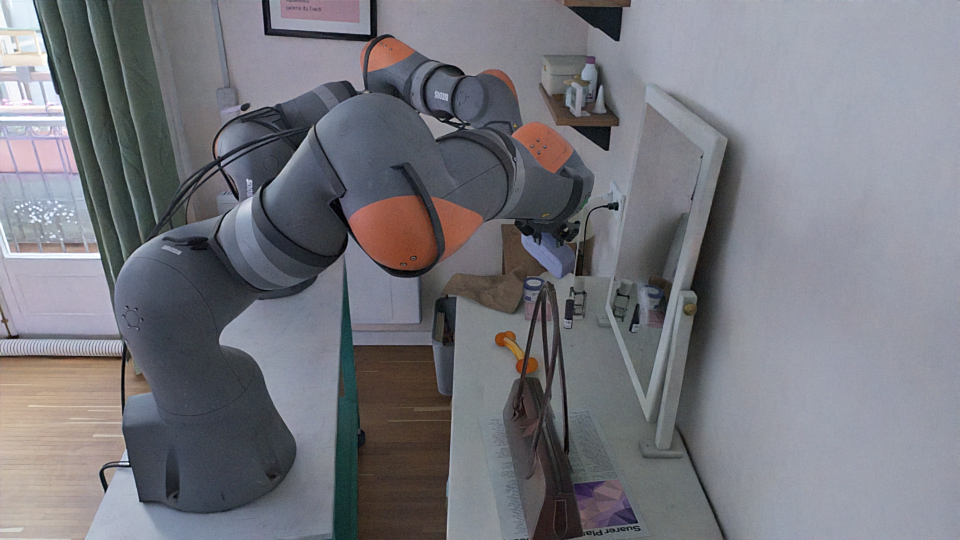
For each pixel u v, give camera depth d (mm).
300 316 1630
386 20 2328
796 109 846
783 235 881
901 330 637
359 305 2731
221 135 1611
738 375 1028
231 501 1065
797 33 843
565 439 1059
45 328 2842
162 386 983
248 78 2406
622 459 1214
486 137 918
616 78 1900
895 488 644
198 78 2402
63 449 2279
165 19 2309
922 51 607
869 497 686
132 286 912
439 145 927
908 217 627
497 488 1144
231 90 2384
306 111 1657
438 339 2578
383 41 1703
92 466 2208
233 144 1562
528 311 1672
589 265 2322
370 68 1721
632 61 1711
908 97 627
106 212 2336
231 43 2350
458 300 1753
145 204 2344
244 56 2371
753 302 974
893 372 649
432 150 779
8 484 2125
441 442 2348
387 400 2561
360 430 2303
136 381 2643
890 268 654
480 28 2347
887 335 658
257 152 1555
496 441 1253
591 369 1474
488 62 2400
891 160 653
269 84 2417
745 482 998
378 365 2774
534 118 2494
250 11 2305
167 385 978
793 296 853
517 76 2424
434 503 2089
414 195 747
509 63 2403
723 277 1091
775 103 905
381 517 2034
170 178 2343
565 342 1574
